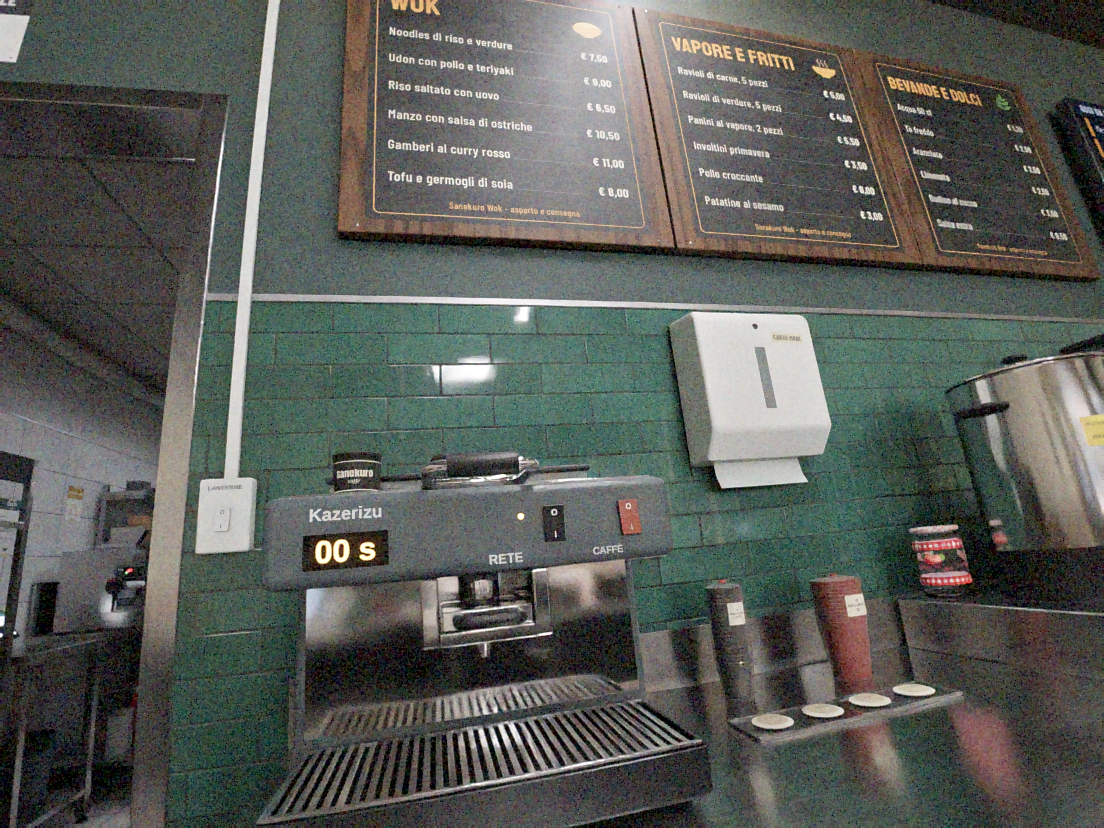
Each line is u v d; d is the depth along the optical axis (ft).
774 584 3.346
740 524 3.408
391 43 3.728
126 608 9.903
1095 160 5.202
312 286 3.218
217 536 2.624
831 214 4.242
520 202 3.591
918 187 4.598
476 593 1.825
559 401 3.361
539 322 3.483
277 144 3.430
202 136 3.299
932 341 4.250
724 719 2.373
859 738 1.995
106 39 3.365
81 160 6.159
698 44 4.460
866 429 3.849
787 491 3.553
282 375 3.020
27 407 9.124
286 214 3.309
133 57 3.372
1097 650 2.278
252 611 2.661
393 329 3.247
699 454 3.295
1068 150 5.582
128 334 10.658
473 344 3.338
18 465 7.098
